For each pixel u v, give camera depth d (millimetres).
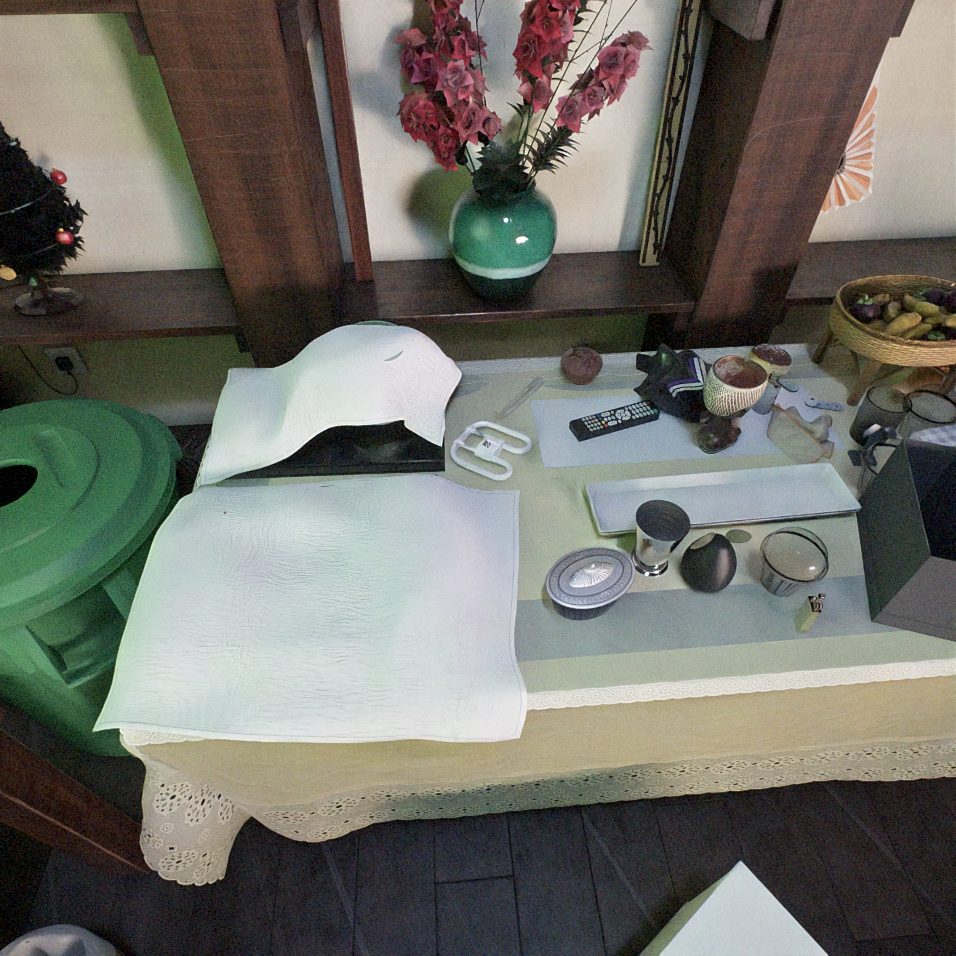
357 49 1263
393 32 1247
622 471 1197
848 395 1351
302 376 1141
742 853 1405
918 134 1480
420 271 1556
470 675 897
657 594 1008
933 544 1011
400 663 898
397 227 1537
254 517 1053
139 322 1402
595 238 1602
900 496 971
